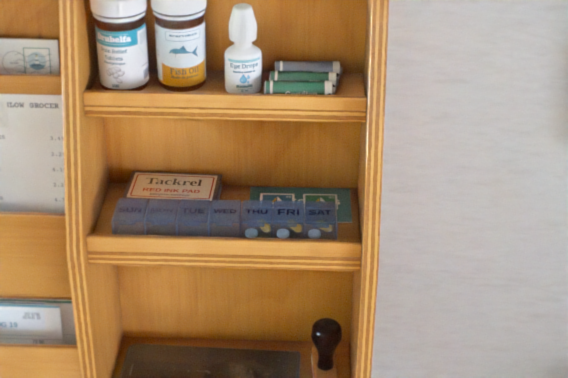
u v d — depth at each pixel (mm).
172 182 830
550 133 827
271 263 771
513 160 840
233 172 847
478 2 773
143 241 765
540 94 810
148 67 802
